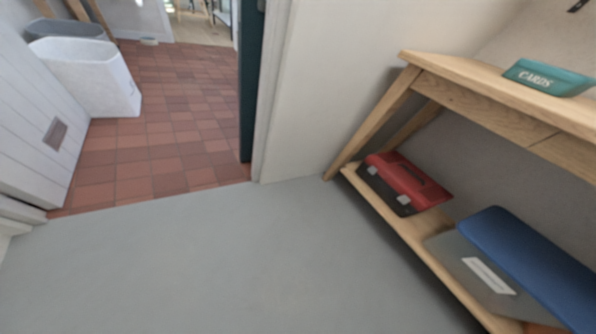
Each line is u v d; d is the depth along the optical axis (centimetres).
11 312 59.0
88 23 139.7
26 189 69.0
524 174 75.4
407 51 57.2
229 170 116.3
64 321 59.8
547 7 60.4
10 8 112.8
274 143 81.3
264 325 68.2
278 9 42.1
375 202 95.6
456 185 97.0
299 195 112.8
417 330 75.9
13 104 72.9
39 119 83.1
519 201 78.8
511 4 61.1
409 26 54.7
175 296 69.2
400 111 95.9
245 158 119.2
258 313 70.3
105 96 116.5
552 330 65.8
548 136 41.7
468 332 78.8
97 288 66.8
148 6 218.9
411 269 93.4
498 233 66.7
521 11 64.9
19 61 80.8
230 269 78.7
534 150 44.0
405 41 58.9
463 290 72.2
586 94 59.0
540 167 71.3
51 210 81.7
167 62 209.3
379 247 98.6
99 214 84.2
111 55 128.0
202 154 121.5
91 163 101.7
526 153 73.3
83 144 109.5
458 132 89.9
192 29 319.5
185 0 412.3
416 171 92.9
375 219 110.9
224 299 71.3
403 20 52.4
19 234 73.6
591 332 48.5
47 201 76.3
